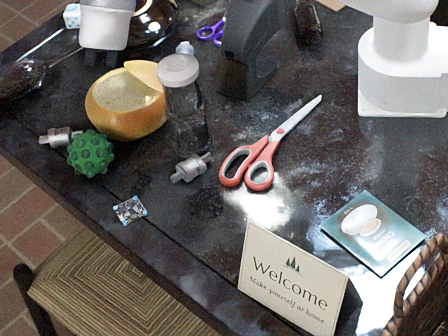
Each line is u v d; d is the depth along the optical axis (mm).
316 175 1104
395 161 1105
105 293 1359
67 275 1401
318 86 1222
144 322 1314
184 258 1037
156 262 1038
